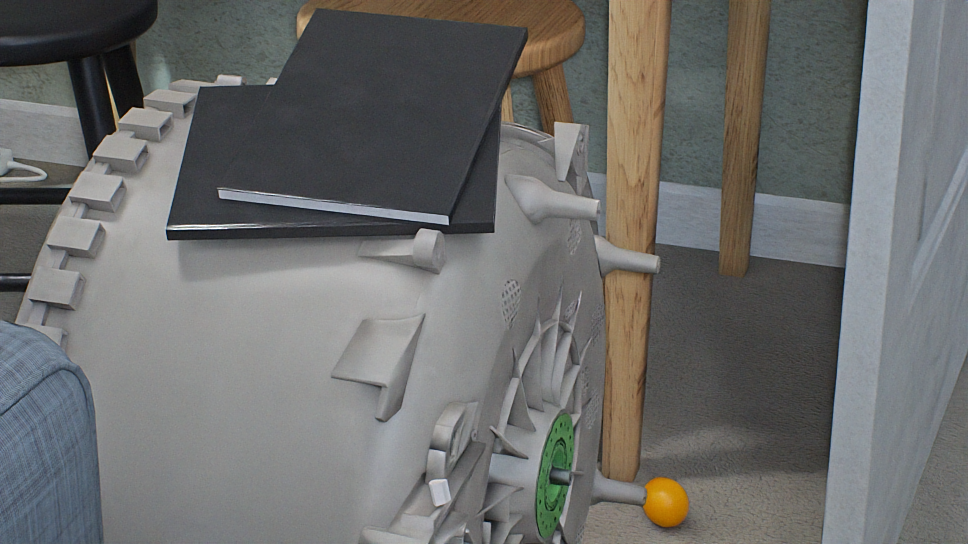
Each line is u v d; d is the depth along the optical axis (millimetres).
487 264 1509
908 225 1806
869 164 1702
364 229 1486
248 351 1474
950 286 2194
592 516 2141
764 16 2553
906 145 1720
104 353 1496
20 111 3021
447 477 1440
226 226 1493
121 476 1485
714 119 2715
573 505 1793
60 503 1056
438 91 1581
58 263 1521
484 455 1517
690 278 2690
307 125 1560
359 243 1501
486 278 1504
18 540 1018
